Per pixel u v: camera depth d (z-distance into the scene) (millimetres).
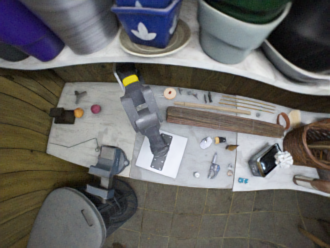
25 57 292
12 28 189
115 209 1115
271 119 827
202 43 234
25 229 712
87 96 947
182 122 795
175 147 803
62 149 846
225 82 782
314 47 165
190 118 770
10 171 599
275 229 1352
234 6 124
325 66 187
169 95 895
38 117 754
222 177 756
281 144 772
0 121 543
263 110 839
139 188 1635
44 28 211
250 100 863
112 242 1414
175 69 754
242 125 739
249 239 1338
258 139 796
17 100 593
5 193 599
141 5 157
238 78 716
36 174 742
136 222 1506
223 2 128
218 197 1552
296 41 173
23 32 196
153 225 1490
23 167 654
